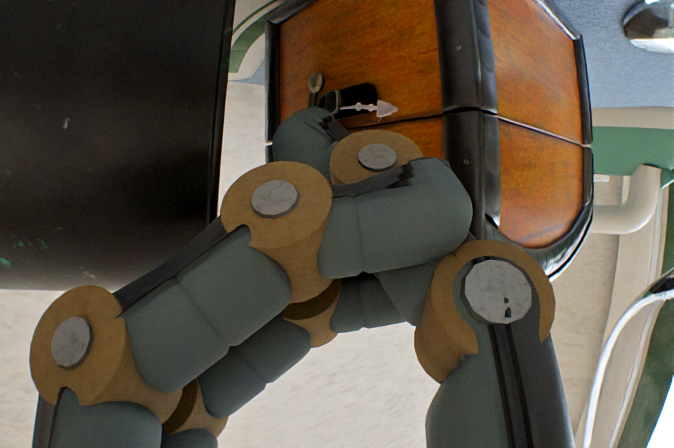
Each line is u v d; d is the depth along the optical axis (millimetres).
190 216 62
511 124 85
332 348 384
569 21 121
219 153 58
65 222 53
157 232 62
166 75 52
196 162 58
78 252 59
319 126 65
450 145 73
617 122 277
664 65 135
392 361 446
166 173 57
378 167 56
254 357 51
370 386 427
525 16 92
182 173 58
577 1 104
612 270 581
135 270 68
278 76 130
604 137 291
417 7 78
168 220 61
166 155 55
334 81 106
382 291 57
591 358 607
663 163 259
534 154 95
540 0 96
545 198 103
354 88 98
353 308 56
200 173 59
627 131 273
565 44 118
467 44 67
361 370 414
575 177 125
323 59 109
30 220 50
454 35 68
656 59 132
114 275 68
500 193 76
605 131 288
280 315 54
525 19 91
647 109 255
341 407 401
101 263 63
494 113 75
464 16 66
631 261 534
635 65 148
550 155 104
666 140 248
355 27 96
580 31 128
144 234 61
